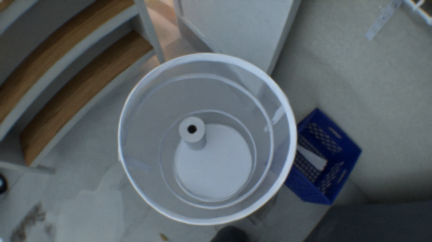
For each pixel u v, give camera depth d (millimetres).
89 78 892
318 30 517
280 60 785
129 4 652
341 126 720
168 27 1382
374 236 393
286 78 838
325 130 793
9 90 510
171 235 807
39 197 856
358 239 449
